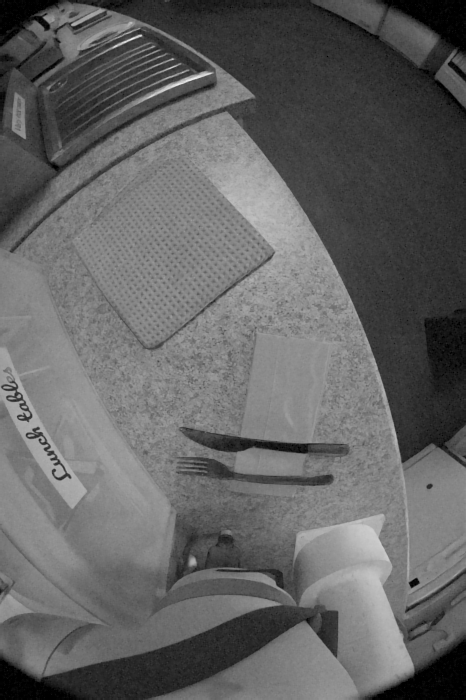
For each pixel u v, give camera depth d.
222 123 0.214
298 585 0.218
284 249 0.227
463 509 0.555
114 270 0.233
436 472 0.868
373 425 0.237
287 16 0.716
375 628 0.091
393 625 0.086
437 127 0.814
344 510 0.252
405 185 0.952
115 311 0.238
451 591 0.263
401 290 1.035
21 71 0.154
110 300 0.235
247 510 0.262
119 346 0.253
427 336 1.025
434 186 0.919
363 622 0.106
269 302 0.234
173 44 0.171
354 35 0.681
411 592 0.388
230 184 0.224
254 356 0.236
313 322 0.232
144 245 0.227
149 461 0.266
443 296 1.004
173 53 0.190
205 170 0.224
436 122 0.804
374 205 0.997
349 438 0.241
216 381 0.247
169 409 0.256
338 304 0.228
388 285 1.041
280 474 0.249
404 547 0.252
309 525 0.258
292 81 0.918
